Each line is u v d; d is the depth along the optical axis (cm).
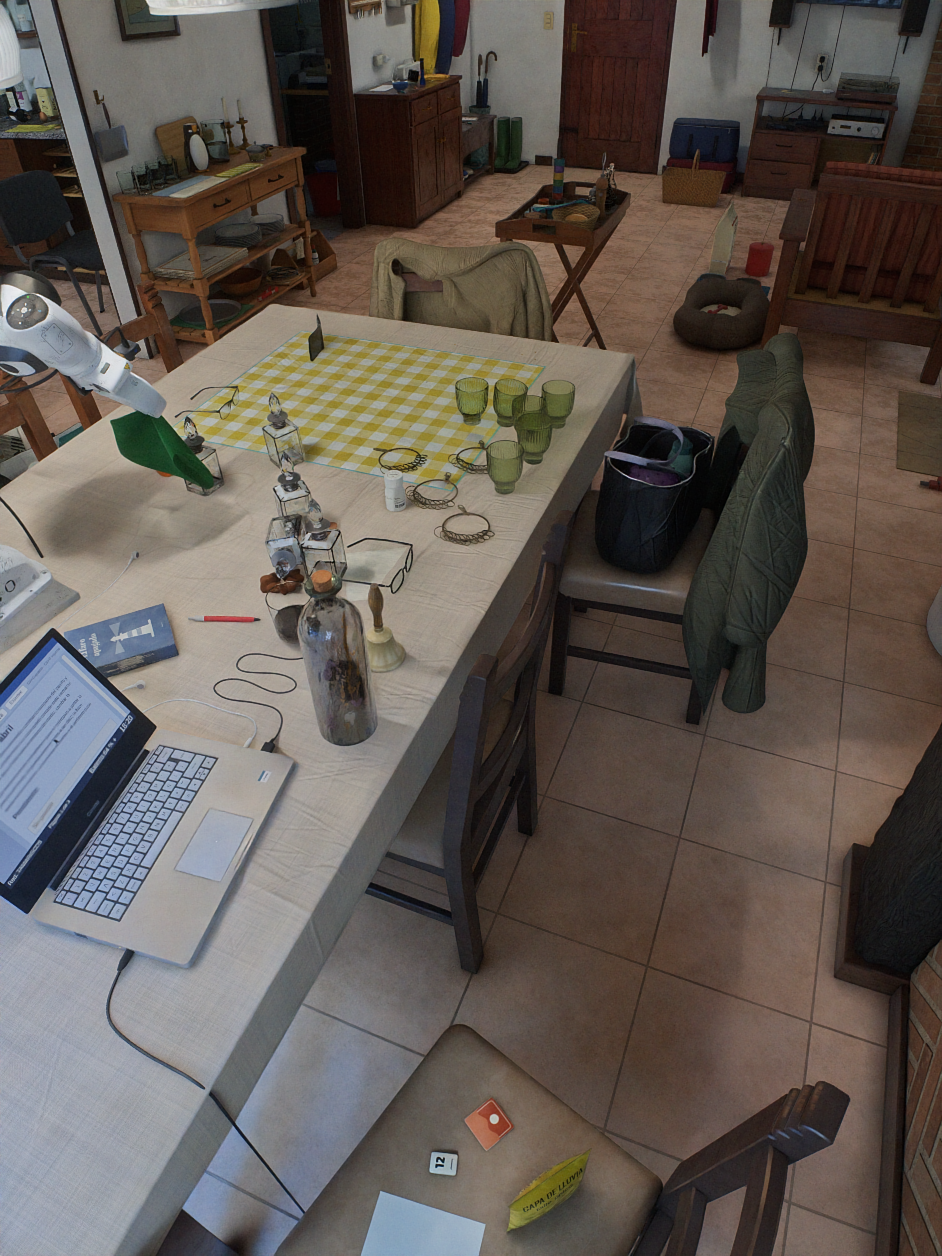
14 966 99.0
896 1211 132.5
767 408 164.4
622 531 193.6
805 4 559.9
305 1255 100.3
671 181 594.7
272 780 118.3
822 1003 167.4
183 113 390.2
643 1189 105.3
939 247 348.8
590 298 462.1
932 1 530.4
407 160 538.8
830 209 354.5
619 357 224.7
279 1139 150.7
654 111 643.7
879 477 317.3
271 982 97.4
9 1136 84.6
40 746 109.2
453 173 600.5
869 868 175.6
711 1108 153.1
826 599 263.3
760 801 205.7
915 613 257.4
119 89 350.6
